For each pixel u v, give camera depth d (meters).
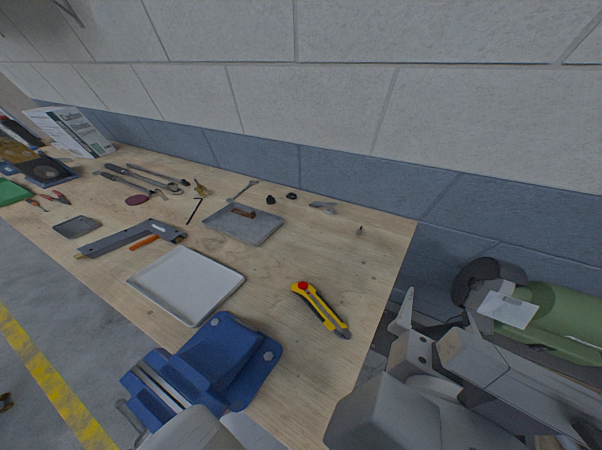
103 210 0.711
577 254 0.491
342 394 0.322
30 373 1.009
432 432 0.107
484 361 0.108
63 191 0.814
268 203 0.712
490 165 0.427
